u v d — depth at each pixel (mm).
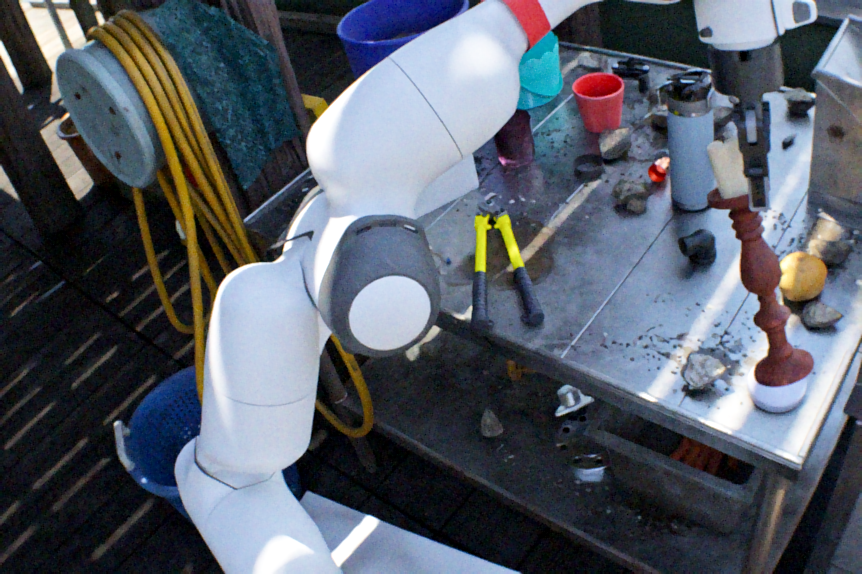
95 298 3173
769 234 1276
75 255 3469
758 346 1109
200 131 1462
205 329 2859
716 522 1470
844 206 1255
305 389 716
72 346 2966
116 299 3131
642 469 1501
